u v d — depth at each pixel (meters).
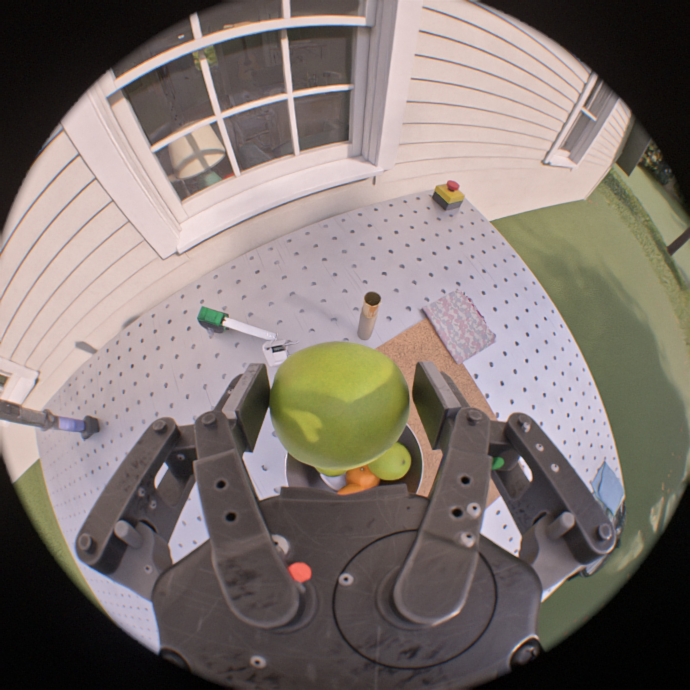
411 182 1.004
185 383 0.450
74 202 0.287
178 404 0.434
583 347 1.416
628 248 2.075
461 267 0.561
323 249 0.561
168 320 0.494
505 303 0.534
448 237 0.592
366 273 0.542
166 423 0.064
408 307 0.525
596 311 1.545
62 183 0.210
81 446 0.365
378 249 0.566
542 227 1.829
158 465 0.051
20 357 0.368
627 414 1.221
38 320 0.397
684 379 1.336
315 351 0.108
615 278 1.745
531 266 1.629
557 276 1.625
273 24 0.203
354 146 0.784
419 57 0.383
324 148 0.749
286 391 0.098
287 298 0.517
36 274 0.298
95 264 0.496
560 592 0.715
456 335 0.496
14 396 0.407
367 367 0.102
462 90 0.536
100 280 0.559
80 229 0.365
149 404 0.428
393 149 0.751
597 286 1.652
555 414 0.446
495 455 0.068
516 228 1.769
